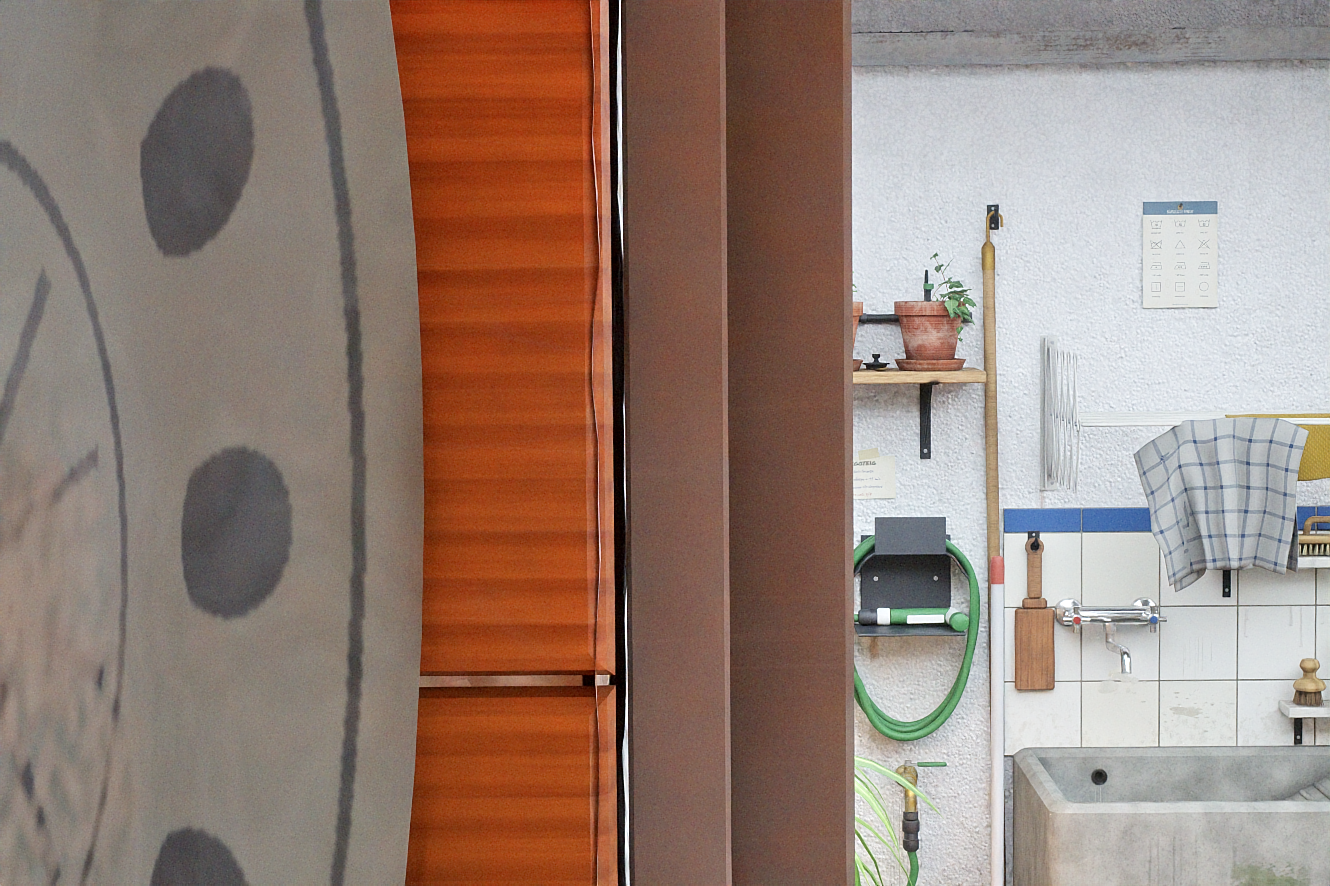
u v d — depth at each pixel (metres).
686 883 0.387
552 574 0.354
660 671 0.385
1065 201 5.248
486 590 0.355
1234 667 5.297
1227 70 5.227
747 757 0.432
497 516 0.354
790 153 0.425
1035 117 5.237
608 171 0.354
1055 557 5.285
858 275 5.261
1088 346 5.266
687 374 0.382
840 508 0.429
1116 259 5.255
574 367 0.353
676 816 0.387
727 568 0.385
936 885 5.344
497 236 0.352
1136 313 5.261
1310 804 4.738
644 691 0.386
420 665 0.356
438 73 0.350
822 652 0.430
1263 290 5.257
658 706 0.386
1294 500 4.860
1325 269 5.252
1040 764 5.147
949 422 5.279
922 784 5.330
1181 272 5.249
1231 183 5.243
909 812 5.211
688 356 0.382
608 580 0.356
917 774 5.324
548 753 0.356
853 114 5.240
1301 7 5.218
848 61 0.425
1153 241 5.247
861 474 5.285
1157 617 5.176
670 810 0.387
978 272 5.258
